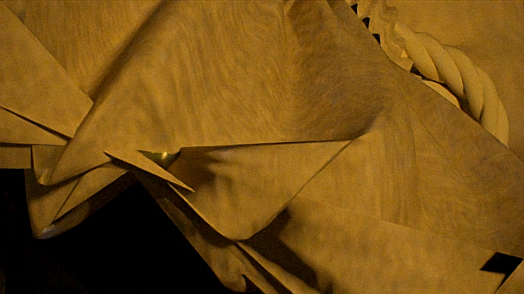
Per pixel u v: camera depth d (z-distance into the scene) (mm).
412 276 93
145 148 97
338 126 101
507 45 147
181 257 320
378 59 111
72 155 96
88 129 95
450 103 117
